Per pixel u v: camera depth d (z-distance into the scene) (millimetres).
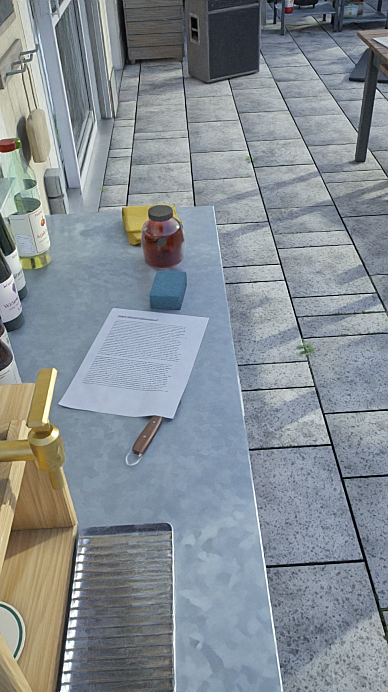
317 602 1647
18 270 1272
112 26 5499
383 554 1750
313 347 2478
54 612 749
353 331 2547
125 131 4471
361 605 1636
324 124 4411
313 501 1901
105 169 4060
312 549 1773
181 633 742
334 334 2537
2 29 1694
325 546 1778
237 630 742
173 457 957
